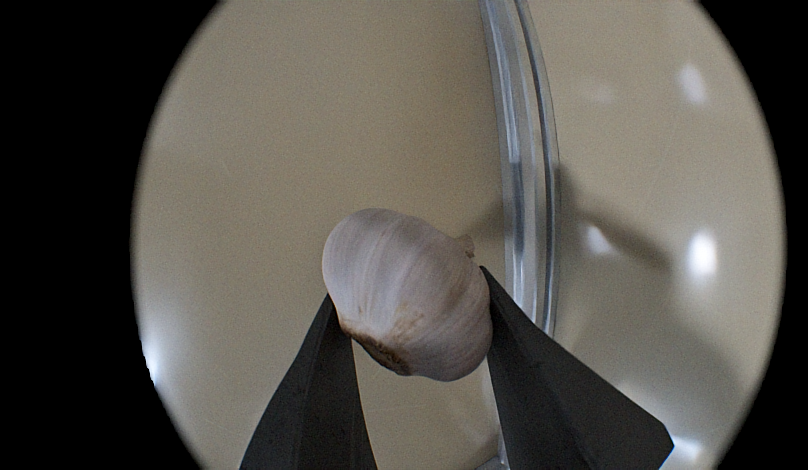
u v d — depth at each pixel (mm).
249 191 59
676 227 64
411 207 106
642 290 85
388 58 83
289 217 73
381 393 109
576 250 124
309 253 81
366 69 79
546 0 79
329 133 77
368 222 50
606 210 101
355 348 98
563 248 133
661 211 71
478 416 164
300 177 73
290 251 75
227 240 54
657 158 66
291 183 71
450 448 153
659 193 70
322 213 82
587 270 119
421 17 85
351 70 75
